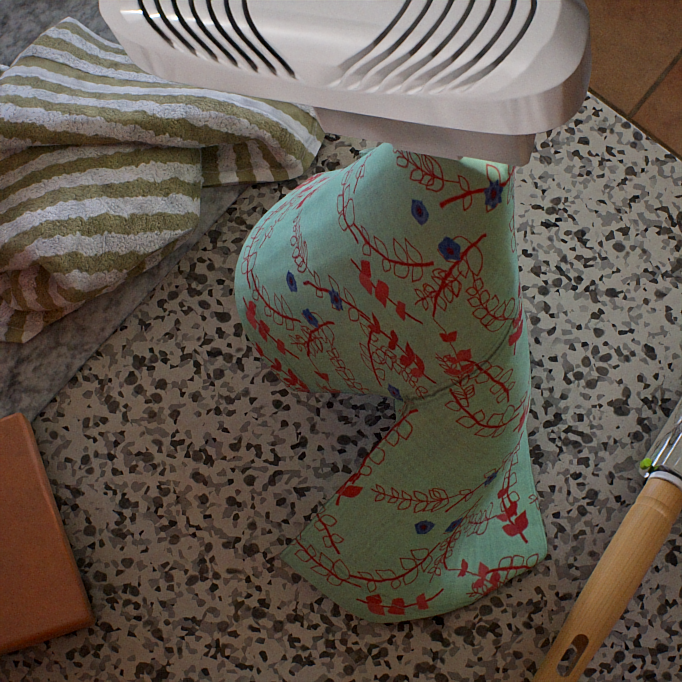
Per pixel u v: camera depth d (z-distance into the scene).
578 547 0.641
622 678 0.620
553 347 0.675
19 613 0.600
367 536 0.585
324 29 0.216
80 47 0.695
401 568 0.595
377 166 0.455
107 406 0.661
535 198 0.702
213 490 0.648
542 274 0.688
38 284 0.642
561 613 0.631
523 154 0.295
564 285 0.686
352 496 0.577
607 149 0.713
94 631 0.623
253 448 0.655
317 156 0.708
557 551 0.641
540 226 0.697
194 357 0.670
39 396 0.658
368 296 0.505
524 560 0.630
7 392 0.659
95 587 0.631
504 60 0.207
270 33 0.219
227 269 0.686
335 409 0.663
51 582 0.606
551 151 0.712
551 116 0.218
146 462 0.652
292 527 0.643
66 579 0.606
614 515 0.647
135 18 0.226
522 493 0.646
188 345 0.672
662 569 0.638
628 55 1.784
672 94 1.765
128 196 0.647
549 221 0.698
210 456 0.653
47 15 0.732
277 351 0.613
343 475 0.652
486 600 0.632
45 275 0.643
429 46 0.211
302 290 0.553
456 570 0.617
